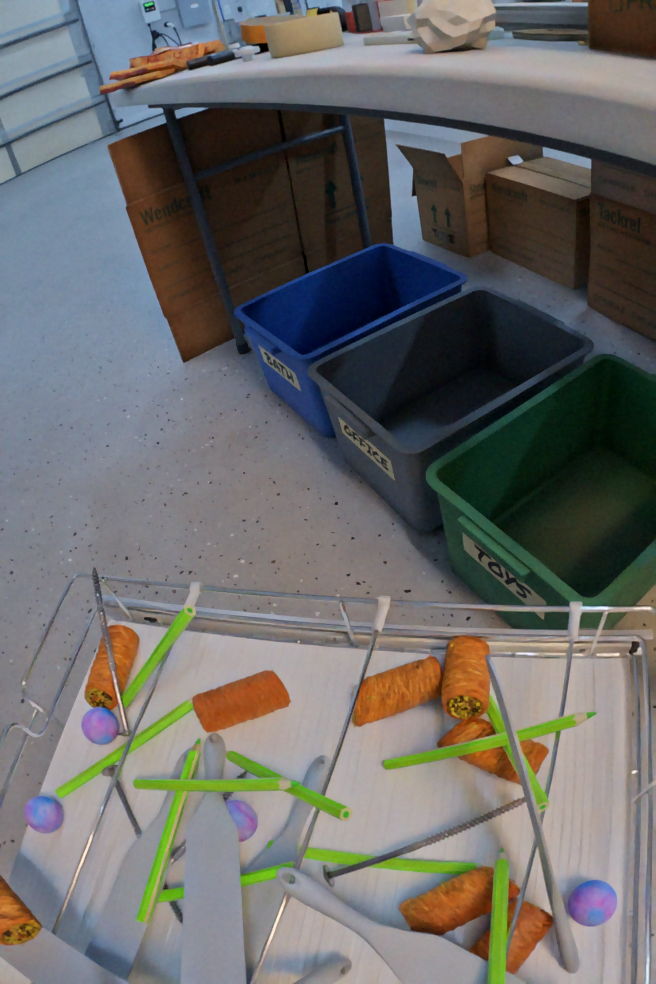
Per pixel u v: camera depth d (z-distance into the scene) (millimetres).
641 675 732
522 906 305
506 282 1552
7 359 1838
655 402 851
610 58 329
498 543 690
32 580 1079
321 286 1315
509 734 289
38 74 4907
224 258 1405
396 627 513
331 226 1518
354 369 1064
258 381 1410
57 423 1465
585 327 1340
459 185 1536
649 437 895
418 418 1153
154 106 1006
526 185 1406
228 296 1398
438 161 1498
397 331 1069
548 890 286
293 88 500
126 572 1053
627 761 391
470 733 408
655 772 627
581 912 294
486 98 324
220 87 624
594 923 289
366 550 993
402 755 440
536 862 352
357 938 335
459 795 406
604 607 417
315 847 395
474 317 1151
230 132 1189
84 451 1349
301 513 1080
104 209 3018
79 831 422
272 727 477
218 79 618
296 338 1350
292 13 5902
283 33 591
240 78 573
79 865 336
